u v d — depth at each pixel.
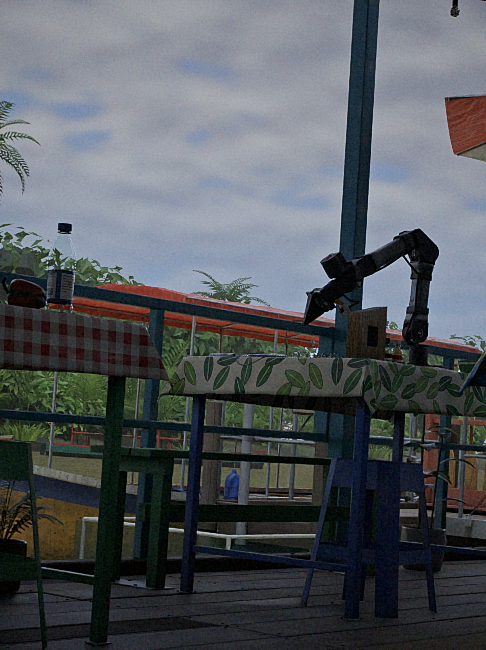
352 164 5.664
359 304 5.637
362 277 4.397
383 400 3.934
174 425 4.945
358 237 5.634
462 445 6.404
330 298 4.275
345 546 4.363
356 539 3.889
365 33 5.691
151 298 4.860
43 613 3.050
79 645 3.114
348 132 5.695
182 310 4.980
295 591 4.561
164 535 4.373
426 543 4.237
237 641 3.335
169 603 4.019
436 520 6.294
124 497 4.526
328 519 5.200
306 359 4.032
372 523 5.229
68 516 9.424
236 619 3.754
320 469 8.951
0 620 3.428
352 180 5.655
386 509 4.061
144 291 10.311
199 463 4.337
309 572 4.169
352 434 5.596
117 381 3.185
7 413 4.368
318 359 4.003
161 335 4.904
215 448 9.607
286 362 4.078
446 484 6.308
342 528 5.541
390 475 4.086
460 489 9.531
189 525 4.310
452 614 4.192
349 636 3.566
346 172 5.680
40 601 3.027
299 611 4.022
